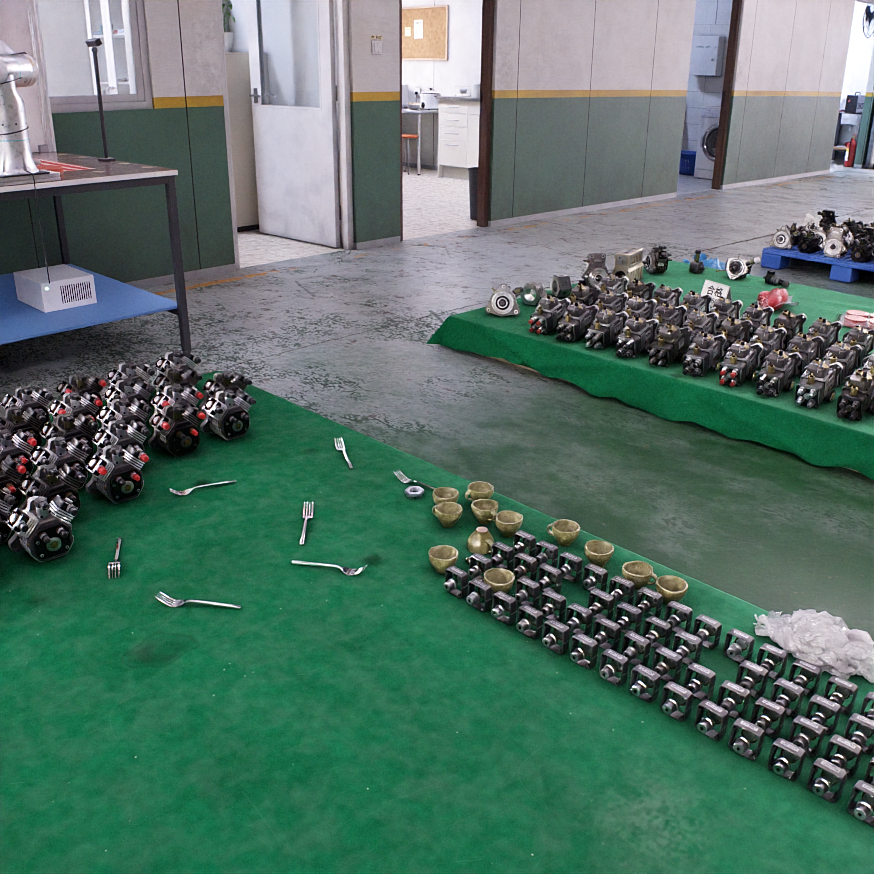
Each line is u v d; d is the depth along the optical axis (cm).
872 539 243.8
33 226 451.3
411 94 1083.9
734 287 461.4
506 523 209.9
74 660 166.8
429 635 176.6
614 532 246.6
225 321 441.9
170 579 194.1
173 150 494.8
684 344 341.5
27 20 415.0
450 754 145.7
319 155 600.1
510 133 691.0
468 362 385.1
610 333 354.1
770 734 150.2
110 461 225.8
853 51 1341.1
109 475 222.6
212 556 203.5
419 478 243.4
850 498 267.3
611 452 297.6
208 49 491.3
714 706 148.5
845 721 153.2
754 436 302.9
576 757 145.3
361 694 159.5
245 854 126.0
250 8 605.8
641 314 374.0
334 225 610.2
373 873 123.4
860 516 256.5
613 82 766.3
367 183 603.2
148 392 275.8
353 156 589.0
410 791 138.0
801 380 297.9
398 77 594.9
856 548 239.1
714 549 238.3
